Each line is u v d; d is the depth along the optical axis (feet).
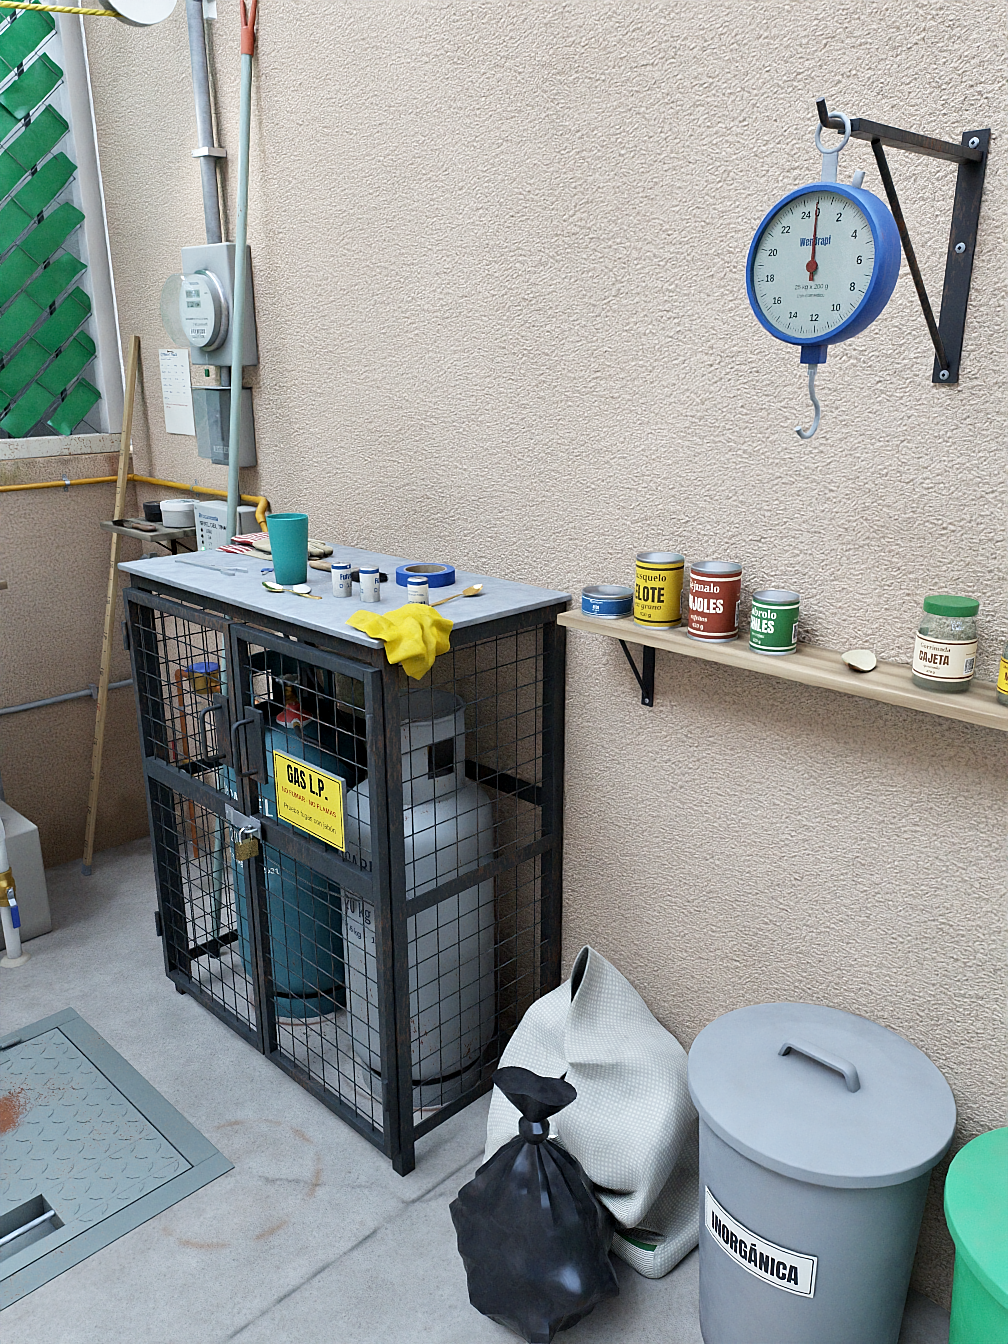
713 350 5.243
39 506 9.295
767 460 5.162
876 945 5.321
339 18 6.608
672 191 5.217
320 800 5.944
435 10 6.045
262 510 8.278
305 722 7.087
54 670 9.699
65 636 9.704
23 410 9.112
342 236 7.033
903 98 4.375
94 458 9.547
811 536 5.084
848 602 5.022
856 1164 4.389
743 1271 4.817
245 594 6.269
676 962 6.315
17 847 8.618
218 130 7.749
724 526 5.416
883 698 4.540
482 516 6.665
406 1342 5.324
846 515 4.934
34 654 9.538
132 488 9.856
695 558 5.586
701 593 5.198
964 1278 4.183
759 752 5.565
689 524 5.566
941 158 4.102
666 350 5.436
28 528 9.268
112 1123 6.792
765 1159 4.460
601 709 6.300
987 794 4.750
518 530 6.467
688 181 5.144
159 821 7.676
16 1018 7.862
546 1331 5.044
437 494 6.921
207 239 7.886
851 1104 4.672
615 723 6.244
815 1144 4.476
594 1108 5.759
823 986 5.603
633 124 5.292
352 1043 6.347
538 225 5.850
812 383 3.727
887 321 4.610
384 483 7.283
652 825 6.212
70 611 9.687
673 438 5.521
